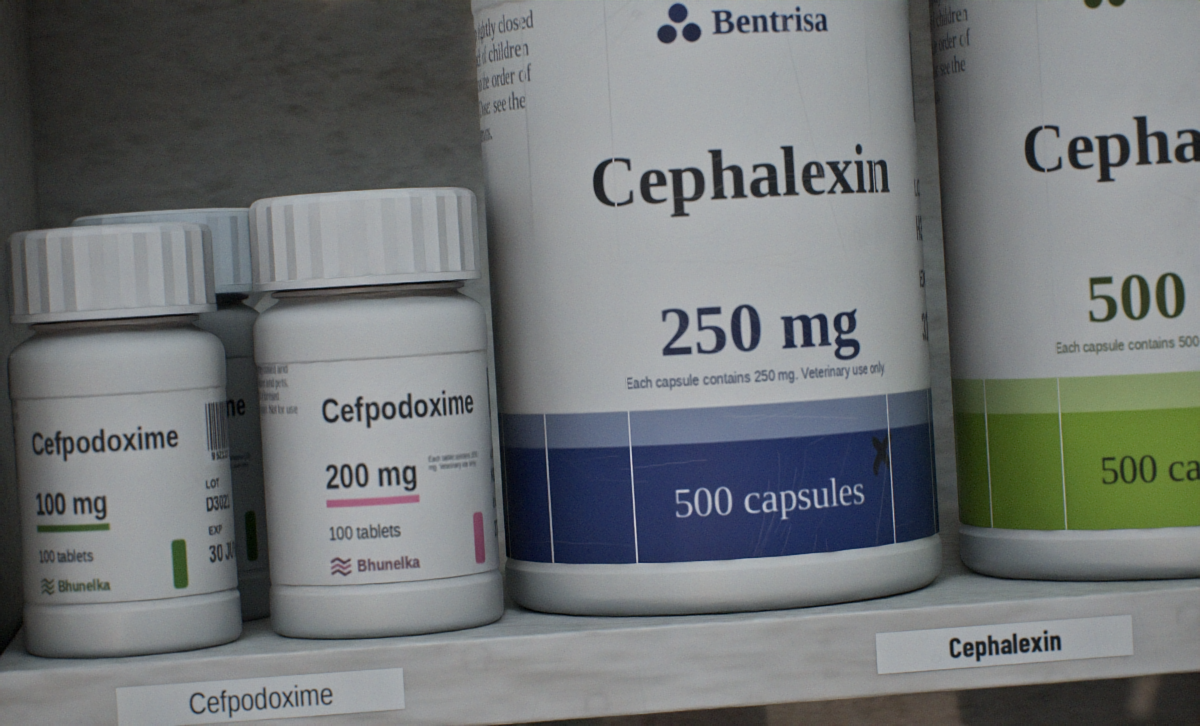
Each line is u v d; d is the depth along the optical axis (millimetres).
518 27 643
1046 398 653
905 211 652
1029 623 624
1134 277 642
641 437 631
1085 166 645
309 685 607
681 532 629
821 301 632
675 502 629
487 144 660
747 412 628
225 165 887
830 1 635
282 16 888
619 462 632
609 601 635
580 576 639
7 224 752
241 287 672
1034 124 651
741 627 618
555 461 642
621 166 630
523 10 641
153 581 615
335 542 622
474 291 896
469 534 630
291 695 607
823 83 633
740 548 628
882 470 641
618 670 615
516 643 612
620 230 630
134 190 884
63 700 602
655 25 627
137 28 883
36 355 617
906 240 652
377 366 621
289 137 889
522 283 647
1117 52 642
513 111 646
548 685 613
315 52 889
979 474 671
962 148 669
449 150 894
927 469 657
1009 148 656
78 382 612
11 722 601
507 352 655
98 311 613
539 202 641
